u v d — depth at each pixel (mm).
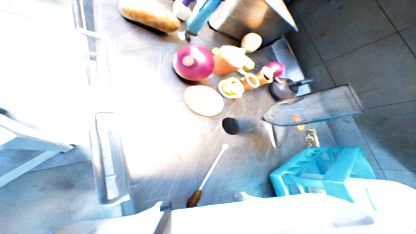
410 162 460
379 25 477
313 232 55
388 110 483
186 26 300
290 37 688
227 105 349
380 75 487
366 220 66
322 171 491
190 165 236
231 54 299
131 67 234
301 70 646
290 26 469
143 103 225
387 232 53
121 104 205
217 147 284
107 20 238
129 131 199
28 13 841
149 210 125
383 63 479
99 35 316
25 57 766
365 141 533
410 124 452
